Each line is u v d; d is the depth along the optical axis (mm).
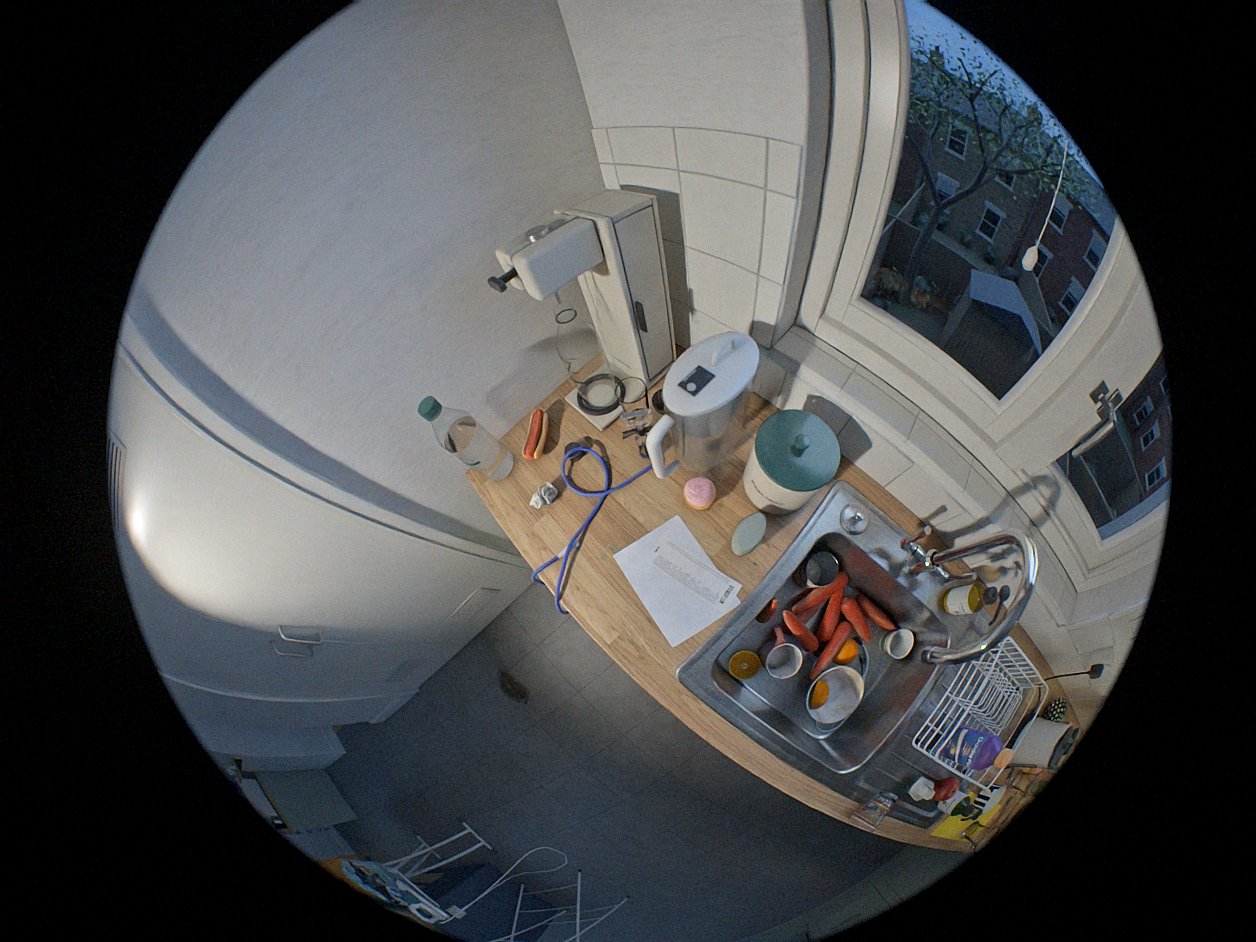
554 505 669
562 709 1170
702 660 489
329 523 484
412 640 963
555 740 1091
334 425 412
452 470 706
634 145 385
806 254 419
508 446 755
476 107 252
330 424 404
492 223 427
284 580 409
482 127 287
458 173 323
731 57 171
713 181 365
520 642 1347
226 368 188
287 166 111
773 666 583
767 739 392
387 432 515
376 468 532
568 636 1339
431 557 814
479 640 1367
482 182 362
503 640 1358
